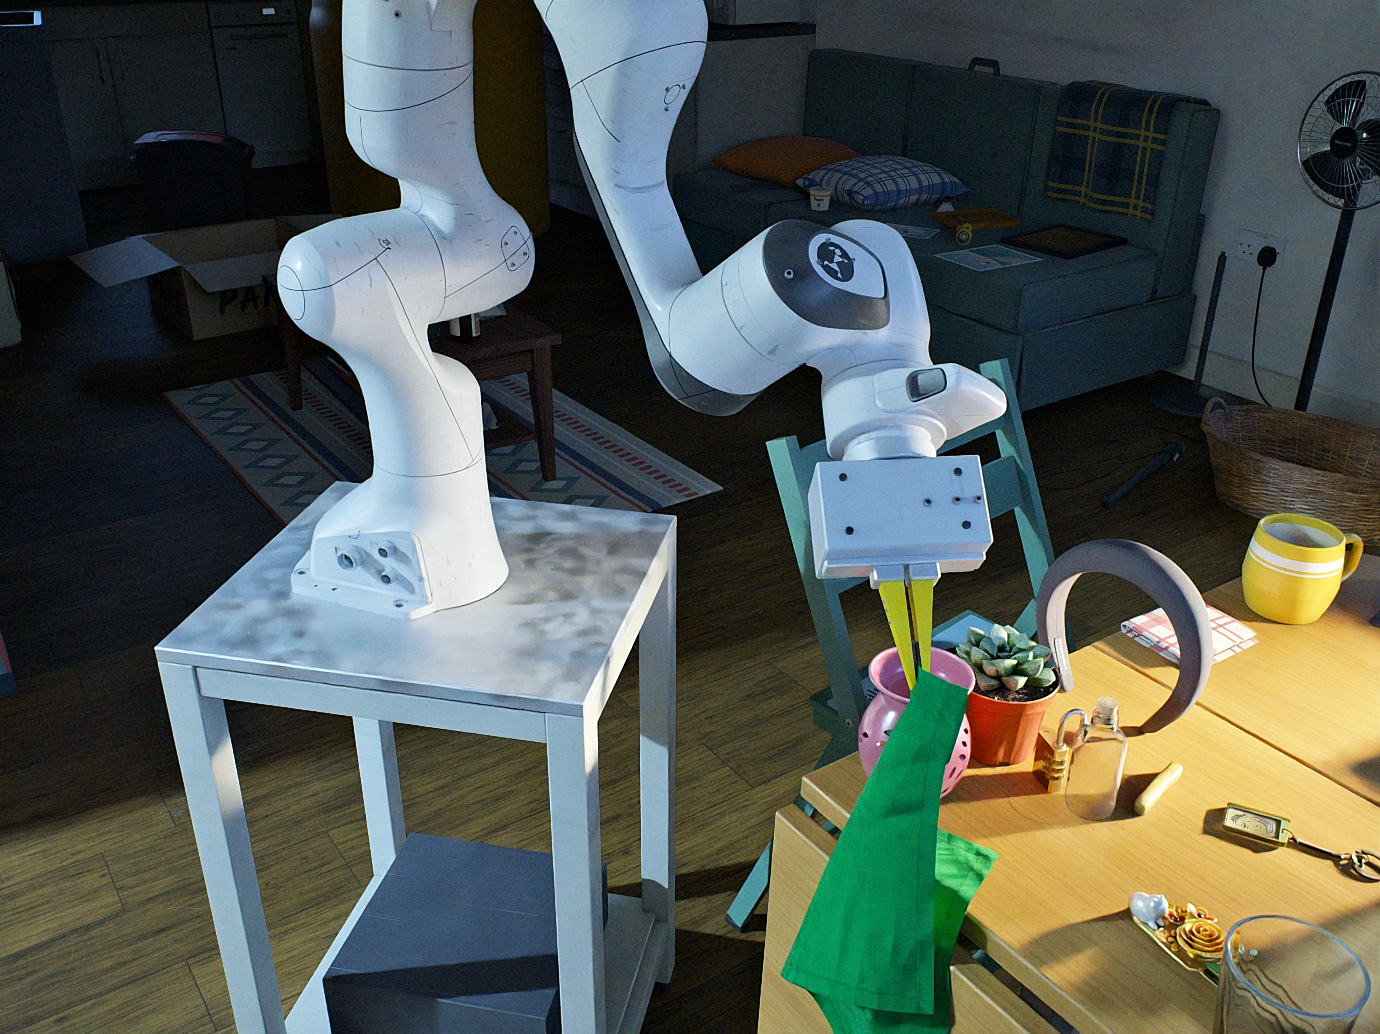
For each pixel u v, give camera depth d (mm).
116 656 2522
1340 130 3147
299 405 3690
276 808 2113
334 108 5136
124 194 6185
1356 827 983
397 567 1262
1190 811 999
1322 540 1270
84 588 2763
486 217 1154
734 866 1998
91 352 4140
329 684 1184
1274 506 3073
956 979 883
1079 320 3651
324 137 5313
